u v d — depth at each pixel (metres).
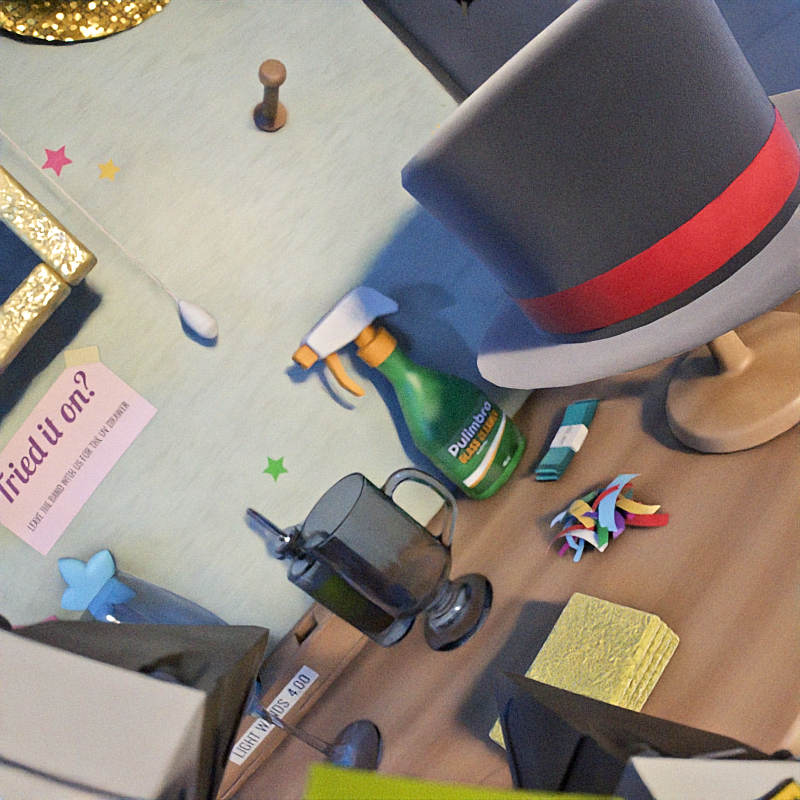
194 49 0.447
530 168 0.232
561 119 0.213
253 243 0.485
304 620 0.513
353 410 0.530
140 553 0.472
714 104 0.209
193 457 0.483
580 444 0.468
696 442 0.355
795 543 0.261
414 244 0.537
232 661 0.086
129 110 0.435
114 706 0.055
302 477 0.519
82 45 0.413
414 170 0.276
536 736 0.096
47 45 0.403
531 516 0.453
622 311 0.267
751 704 0.222
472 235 0.291
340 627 0.485
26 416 0.429
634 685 0.257
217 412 0.487
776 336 0.344
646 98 0.204
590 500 0.392
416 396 0.486
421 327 0.547
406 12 1.461
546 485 0.467
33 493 0.435
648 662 0.261
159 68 0.439
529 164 0.231
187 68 0.447
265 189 0.484
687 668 0.260
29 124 0.406
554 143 0.221
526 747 0.101
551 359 0.311
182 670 0.080
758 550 0.276
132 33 0.427
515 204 0.250
